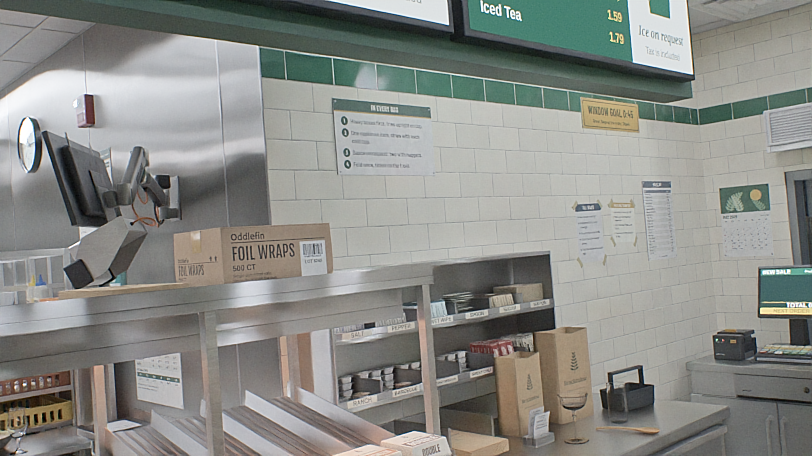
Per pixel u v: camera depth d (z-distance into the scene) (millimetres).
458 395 2982
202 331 1515
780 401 3670
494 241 3195
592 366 3599
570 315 3513
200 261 1964
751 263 4317
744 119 4318
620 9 2194
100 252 2262
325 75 2658
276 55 2526
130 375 3322
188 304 1468
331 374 2352
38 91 4078
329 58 2675
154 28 1373
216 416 1508
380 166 2792
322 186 2615
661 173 4170
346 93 2718
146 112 3117
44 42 3708
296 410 2269
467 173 3115
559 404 2885
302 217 2549
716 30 4419
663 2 2369
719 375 3885
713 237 4473
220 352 2737
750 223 4309
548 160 3490
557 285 3464
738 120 4343
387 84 2852
